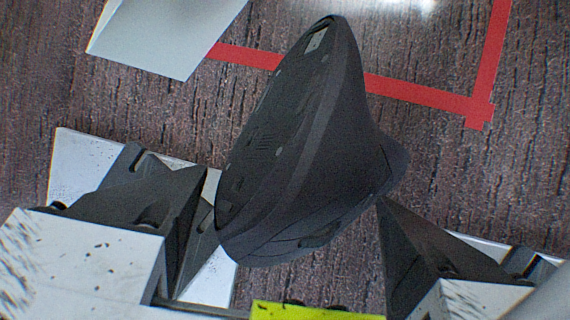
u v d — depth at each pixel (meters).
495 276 0.108
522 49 0.289
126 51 0.234
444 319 0.092
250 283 0.347
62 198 0.359
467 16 0.294
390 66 0.309
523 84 0.291
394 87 0.310
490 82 0.296
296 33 0.319
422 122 0.309
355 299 0.331
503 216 0.304
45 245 0.082
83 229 0.089
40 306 0.070
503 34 0.290
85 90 0.358
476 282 0.100
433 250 0.121
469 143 0.304
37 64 0.366
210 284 0.340
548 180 0.294
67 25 0.356
